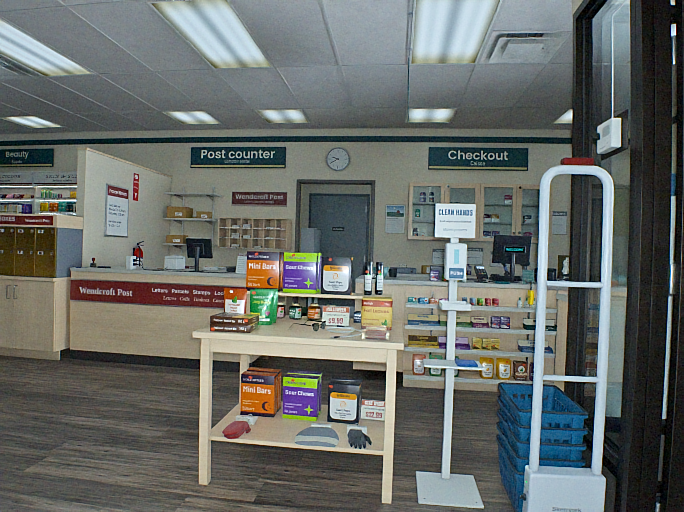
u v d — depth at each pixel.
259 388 2.467
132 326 4.330
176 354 4.274
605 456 1.815
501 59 3.798
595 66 2.251
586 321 2.256
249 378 2.474
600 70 2.218
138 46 3.753
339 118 5.742
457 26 3.277
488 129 5.944
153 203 6.021
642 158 1.619
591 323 2.253
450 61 3.896
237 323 2.152
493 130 5.936
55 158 6.720
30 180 6.441
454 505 2.037
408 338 3.987
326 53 3.834
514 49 3.542
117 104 5.345
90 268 4.373
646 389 1.609
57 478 2.141
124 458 2.395
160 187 6.189
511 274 4.128
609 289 1.744
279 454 2.532
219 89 4.782
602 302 1.753
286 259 2.586
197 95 4.987
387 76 4.304
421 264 6.050
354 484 2.223
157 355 4.298
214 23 3.336
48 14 3.206
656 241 1.602
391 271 4.463
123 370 4.105
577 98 2.262
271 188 6.303
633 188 1.678
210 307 4.225
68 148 6.693
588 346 2.255
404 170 6.079
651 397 1.603
